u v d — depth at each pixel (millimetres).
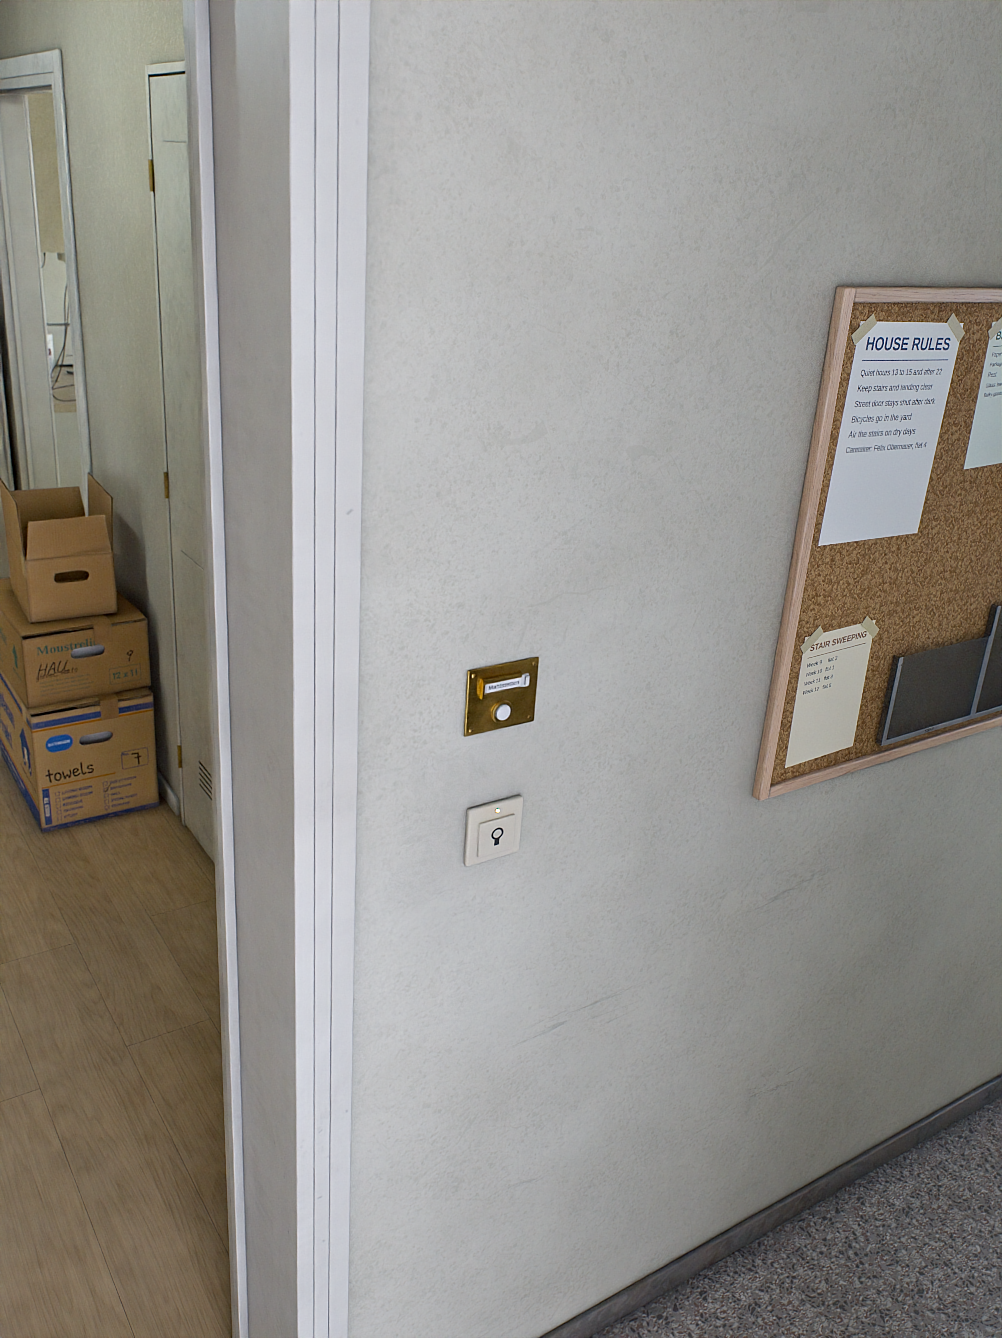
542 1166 1759
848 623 1680
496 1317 1835
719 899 1764
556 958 1604
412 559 1240
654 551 1431
